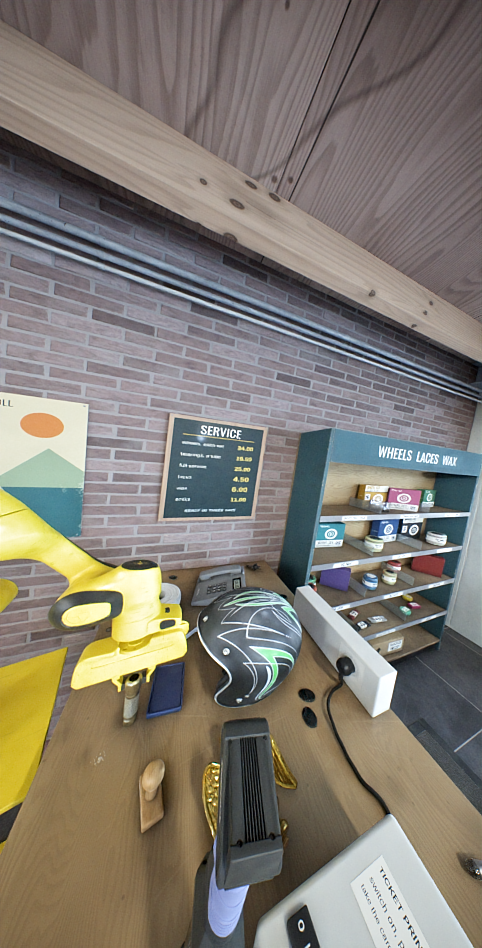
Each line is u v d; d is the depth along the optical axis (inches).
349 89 20.80
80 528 34.31
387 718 19.19
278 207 29.61
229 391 40.50
